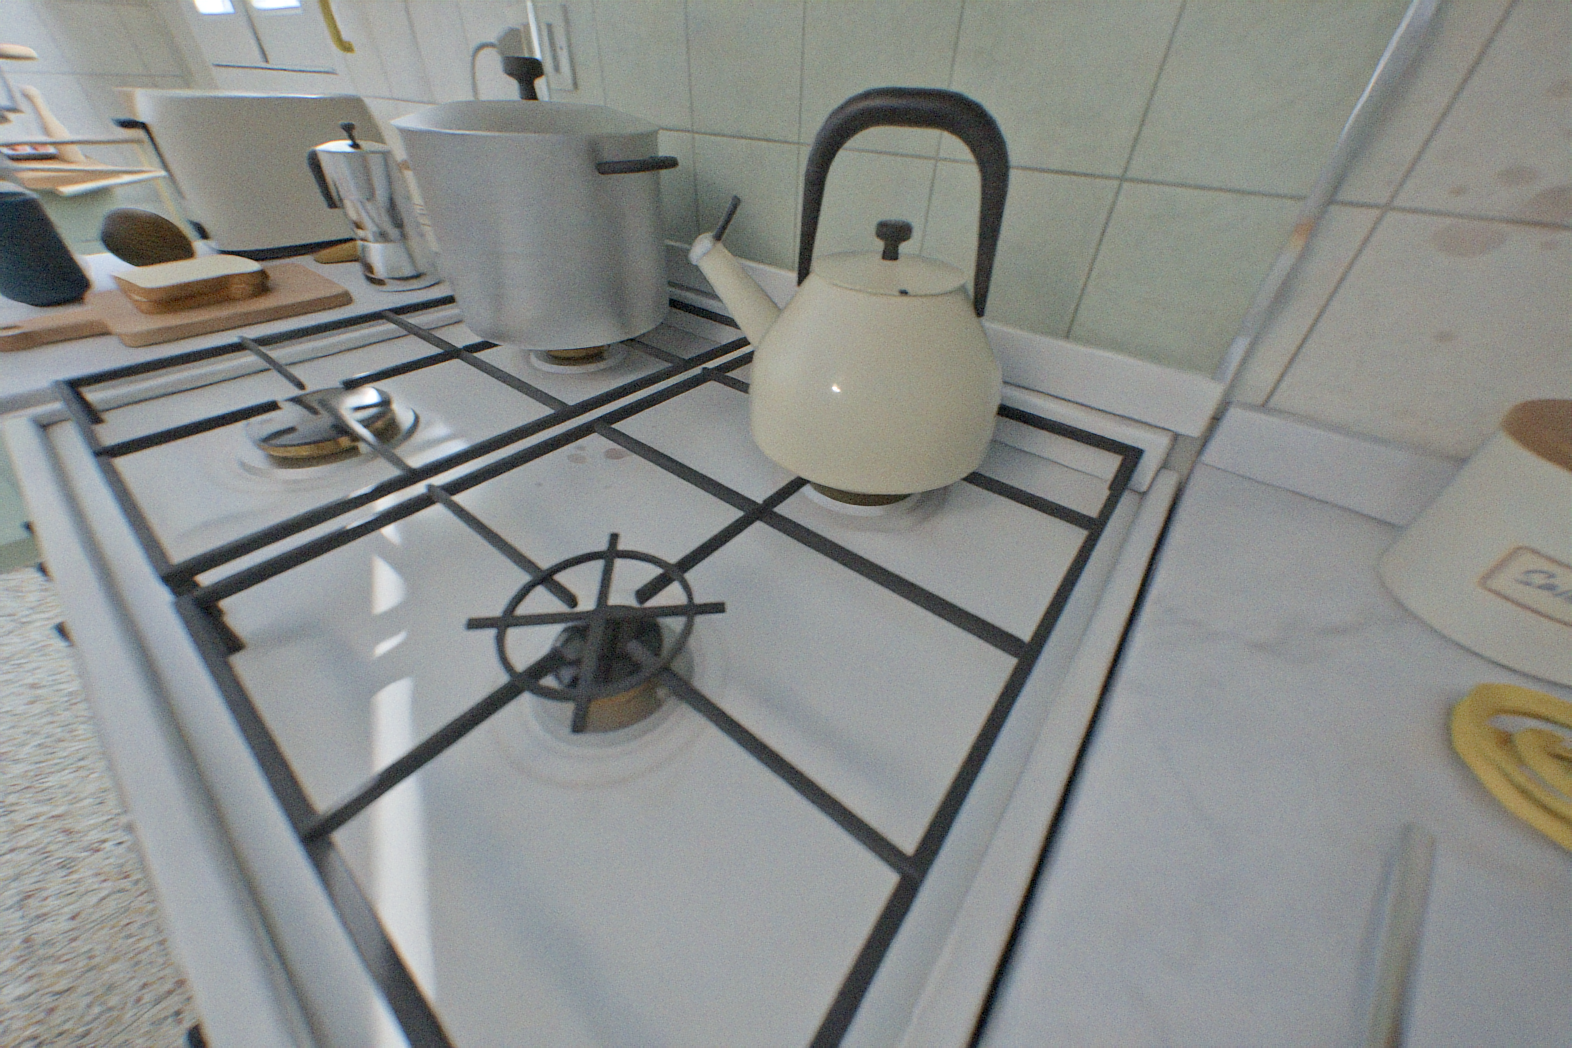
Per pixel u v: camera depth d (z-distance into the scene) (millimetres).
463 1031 185
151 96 681
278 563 301
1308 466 399
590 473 446
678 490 431
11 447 422
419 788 247
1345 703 269
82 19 1447
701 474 380
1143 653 289
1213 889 203
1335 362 381
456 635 314
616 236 494
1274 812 226
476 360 515
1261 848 215
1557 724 246
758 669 303
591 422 431
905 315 321
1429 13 273
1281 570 344
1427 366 355
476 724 231
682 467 386
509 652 306
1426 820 226
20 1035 786
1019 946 199
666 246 666
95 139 931
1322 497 402
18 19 1378
